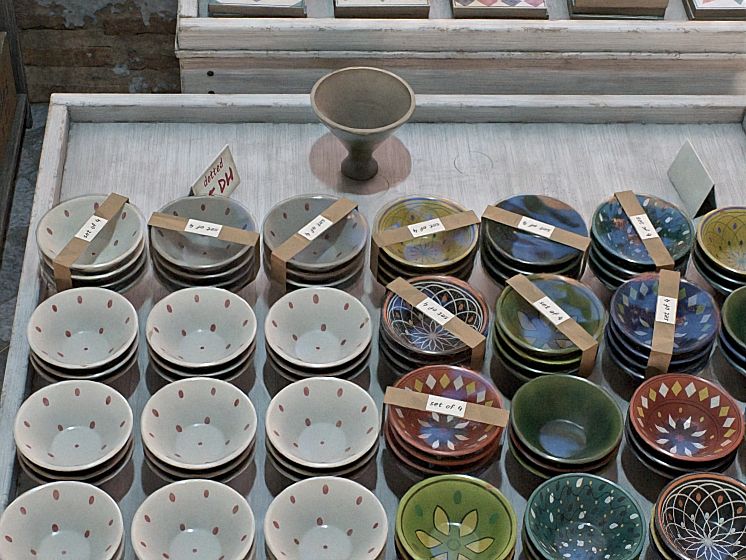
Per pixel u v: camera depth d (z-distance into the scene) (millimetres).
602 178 1376
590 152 1402
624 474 1133
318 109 1298
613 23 1446
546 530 1041
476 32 1433
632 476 1132
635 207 1237
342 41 1433
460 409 1073
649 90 1495
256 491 1106
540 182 1369
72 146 1376
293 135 1401
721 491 1059
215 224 1200
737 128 1437
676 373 1126
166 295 1246
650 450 1113
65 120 1371
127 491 1101
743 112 1434
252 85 1466
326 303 1175
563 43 1447
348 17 1459
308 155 1382
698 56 1462
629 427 1101
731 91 1501
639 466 1139
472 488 1047
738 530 1051
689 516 1060
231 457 1052
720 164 1398
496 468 1131
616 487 1048
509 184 1365
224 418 1100
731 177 1385
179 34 1418
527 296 1158
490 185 1363
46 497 1028
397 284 1161
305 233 1197
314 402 1109
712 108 1428
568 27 1438
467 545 1039
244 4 1442
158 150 1378
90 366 1107
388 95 1338
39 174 1314
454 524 1051
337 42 1433
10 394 1134
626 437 1109
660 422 1125
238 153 1379
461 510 1051
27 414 1076
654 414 1122
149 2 2520
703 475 1059
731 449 1076
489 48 1447
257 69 1452
